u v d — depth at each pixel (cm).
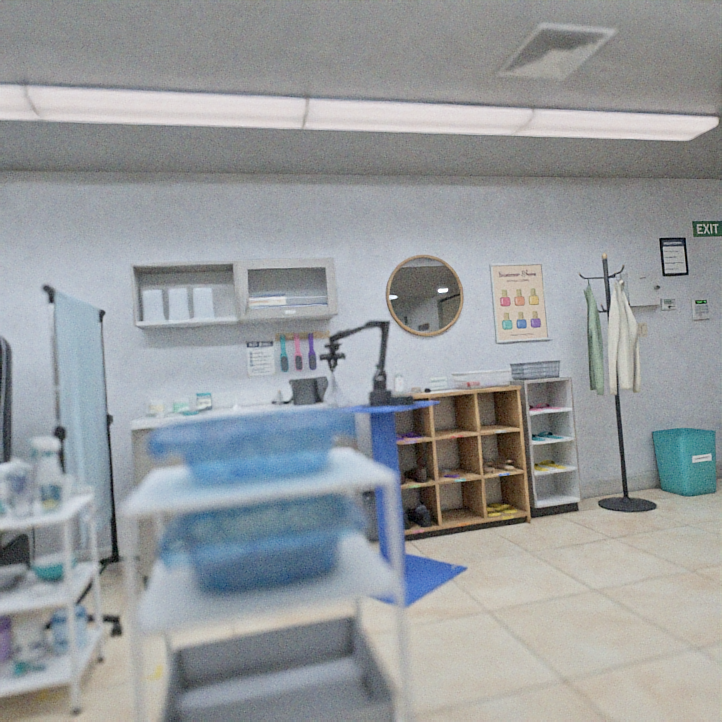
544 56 232.3
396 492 268.7
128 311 324.3
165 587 145.7
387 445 268.1
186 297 317.8
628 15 211.1
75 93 230.3
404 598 242.8
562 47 226.7
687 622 205.4
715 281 427.0
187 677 170.2
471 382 359.1
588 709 159.8
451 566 276.6
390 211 366.0
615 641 195.9
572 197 399.8
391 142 313.5
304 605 129.0
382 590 133.6
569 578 253.7
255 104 248.7
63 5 182.0
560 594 237.6
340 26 204.3
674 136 322.5
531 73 245.8
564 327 393.4
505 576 261.8
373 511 329.2
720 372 424.3
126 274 324.9
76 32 196.2
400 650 134.6
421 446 348.8
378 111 263.5
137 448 273.7
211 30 200.9
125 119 251.4
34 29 192.9
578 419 392.9
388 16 200.6
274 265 319.9
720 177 428.3
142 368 324.7
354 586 136.6
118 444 319.8
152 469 274.9
